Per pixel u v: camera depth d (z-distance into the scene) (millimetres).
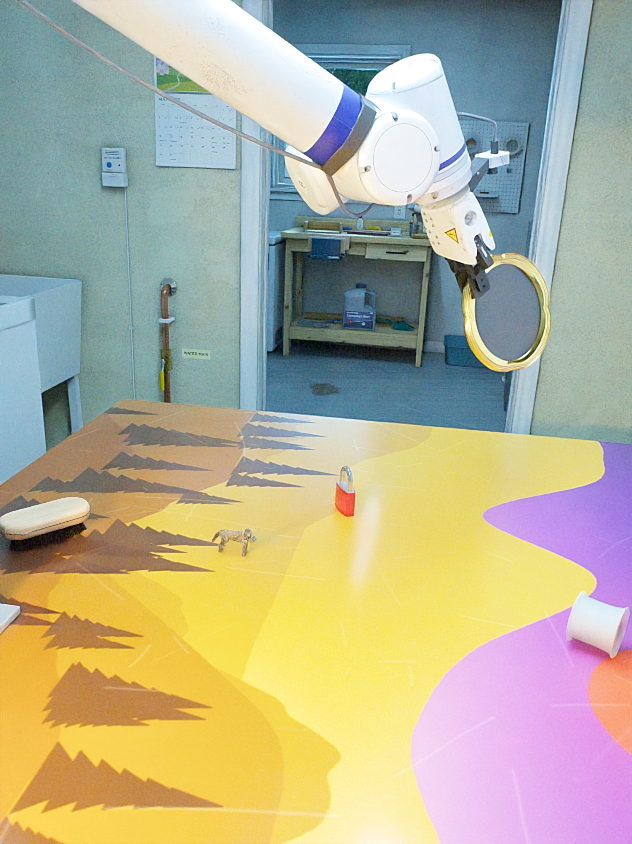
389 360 5263
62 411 2851
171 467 1338
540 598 968
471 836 613
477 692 785
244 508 1188
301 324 5221
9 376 1901
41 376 2421
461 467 1396
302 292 5614
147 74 2391
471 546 1097
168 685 776
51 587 945
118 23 705
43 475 1281
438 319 5499
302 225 5422
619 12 2109
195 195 2491
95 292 2668
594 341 2416
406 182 793
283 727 724
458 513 1203
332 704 758
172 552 1044
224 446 1450
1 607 879
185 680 784
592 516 1213
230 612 908
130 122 2450
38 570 983
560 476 1373
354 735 718
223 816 622
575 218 2305
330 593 958
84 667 798
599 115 2202
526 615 928
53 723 717
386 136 770
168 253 2573
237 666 810
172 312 2641
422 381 4758
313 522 1151
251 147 2397
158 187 2504
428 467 1389
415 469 1377
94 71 2418
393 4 4880
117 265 2620
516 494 1286
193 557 1033
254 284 2545
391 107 917
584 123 2216
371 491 1273
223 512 1172
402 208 5283
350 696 771
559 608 947
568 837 616
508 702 772
